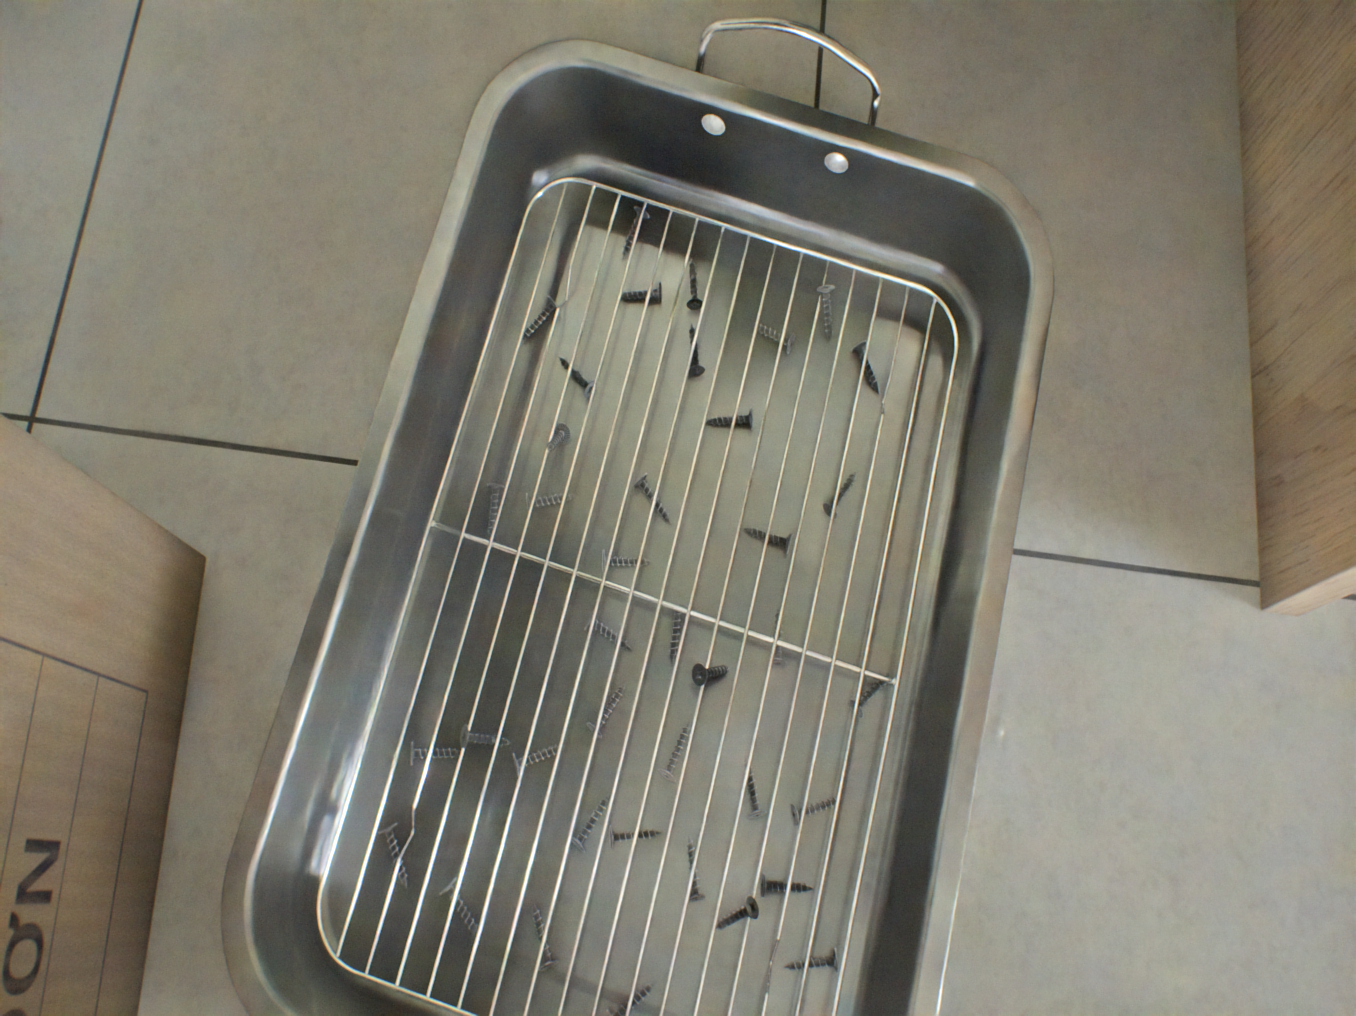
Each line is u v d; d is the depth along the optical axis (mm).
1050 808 493
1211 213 571
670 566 504
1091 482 532
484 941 472
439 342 489
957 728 434
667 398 538
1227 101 589
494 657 504
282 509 522
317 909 462
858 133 501
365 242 558
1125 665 510
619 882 479
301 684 433
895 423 536
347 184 567
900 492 528
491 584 512
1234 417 542
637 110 526
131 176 566
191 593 499
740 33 594
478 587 499
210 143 571
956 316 553
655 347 544
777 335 542
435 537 519
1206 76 593
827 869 483
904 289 556
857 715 498
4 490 361
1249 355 551
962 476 525
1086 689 507
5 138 570
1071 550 523
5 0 591
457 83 583
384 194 566
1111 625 515
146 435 530
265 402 535
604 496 524
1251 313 552
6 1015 372
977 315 549
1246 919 482
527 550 517
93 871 425
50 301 547
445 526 508
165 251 555
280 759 426
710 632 508
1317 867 488
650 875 480
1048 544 524
